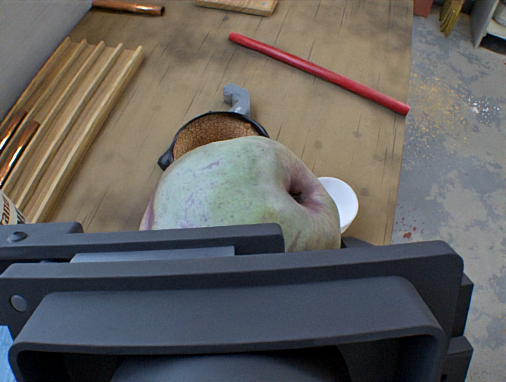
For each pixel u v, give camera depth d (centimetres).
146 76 62.5
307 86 61.2
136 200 51.6
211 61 64.0
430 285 8.7
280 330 7.1
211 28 68.3
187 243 10.1
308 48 65.6
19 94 62.7
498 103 178.9
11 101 61.2
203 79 62.0
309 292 8.2
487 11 181.1
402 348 9.1
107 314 7.8
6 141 53.8
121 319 7.6
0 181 50.2
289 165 15.0
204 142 48.9
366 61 64.2
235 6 69.4
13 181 51.1
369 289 8.1
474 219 148.2
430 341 7.5
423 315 7.2
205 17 69.9
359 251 8.9
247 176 13.5
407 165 160.4
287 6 71.5
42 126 54.8
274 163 14.1
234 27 68.3
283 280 8.5
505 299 132.0
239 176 13.5
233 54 64.8
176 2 72.5
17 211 34.3
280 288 8.4
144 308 8.0
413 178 157.4
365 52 65.3
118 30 68.7
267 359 7.0
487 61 194.0
